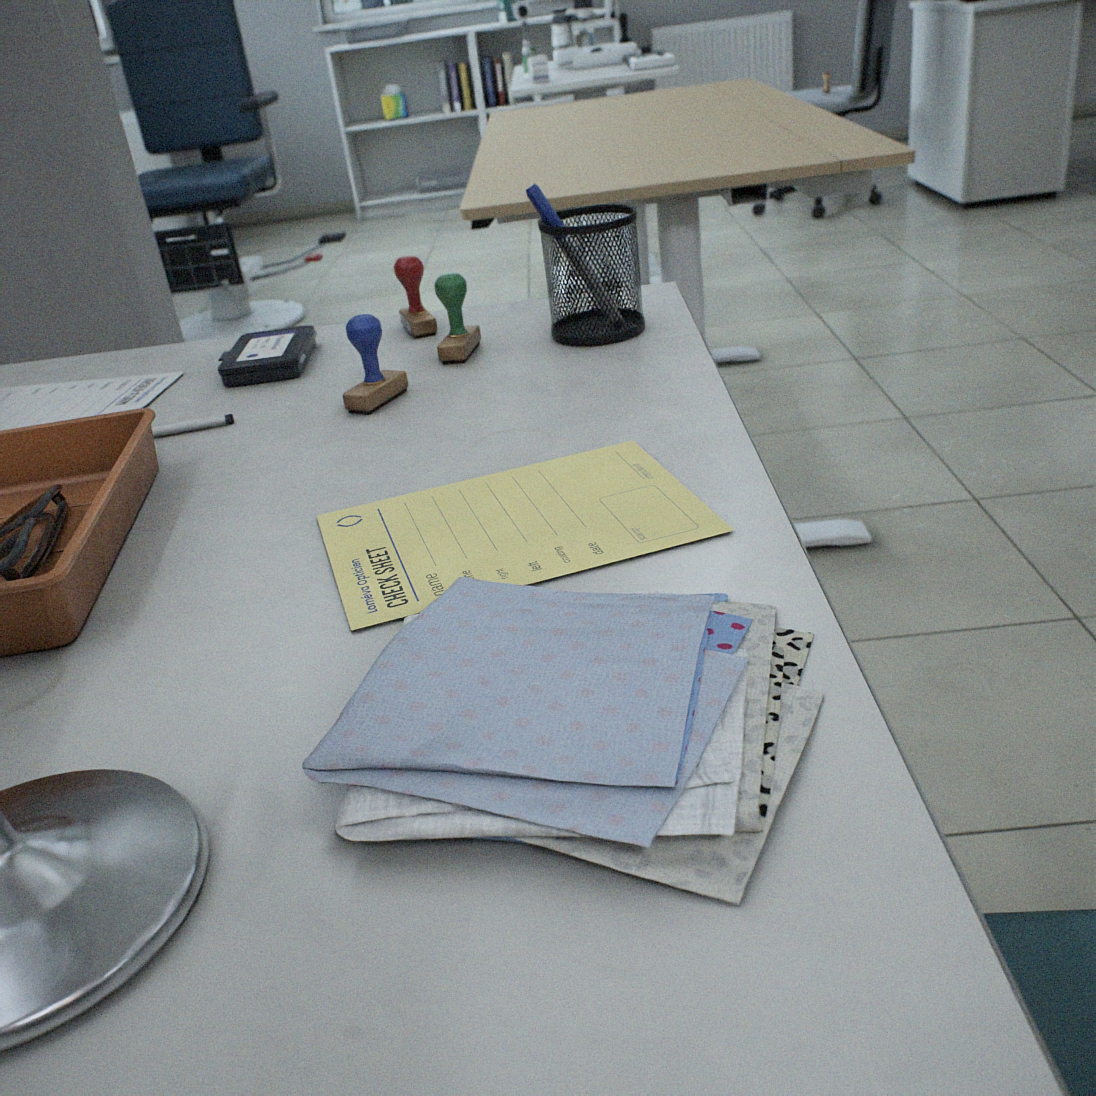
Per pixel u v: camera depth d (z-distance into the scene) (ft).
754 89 8.572
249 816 1.388
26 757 1.566
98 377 3.304
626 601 1.689
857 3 18.601
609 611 1.650
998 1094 0.936
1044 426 7.976
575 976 1.102
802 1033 1.012
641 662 1.486
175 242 12.160
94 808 1.361
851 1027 1.011
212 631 1.825
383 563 1.953
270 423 2.729
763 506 1.981
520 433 2.454
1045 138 13.894
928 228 13.648
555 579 1.836
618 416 2.471
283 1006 1.114
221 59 12.712
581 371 2.785
